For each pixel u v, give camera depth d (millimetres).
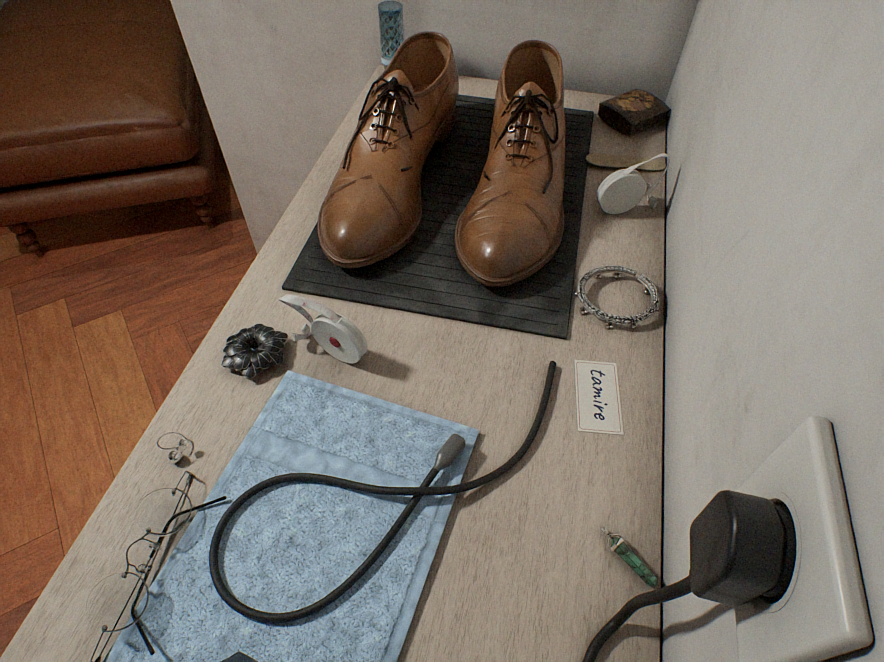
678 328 477
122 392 1507
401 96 578
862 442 200
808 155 289
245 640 357
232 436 448
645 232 600
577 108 747
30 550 1254
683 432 407
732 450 313
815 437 216
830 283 243
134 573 363
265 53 862
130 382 1527
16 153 1506
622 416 463
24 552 1252
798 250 280
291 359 494
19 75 1573
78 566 387
